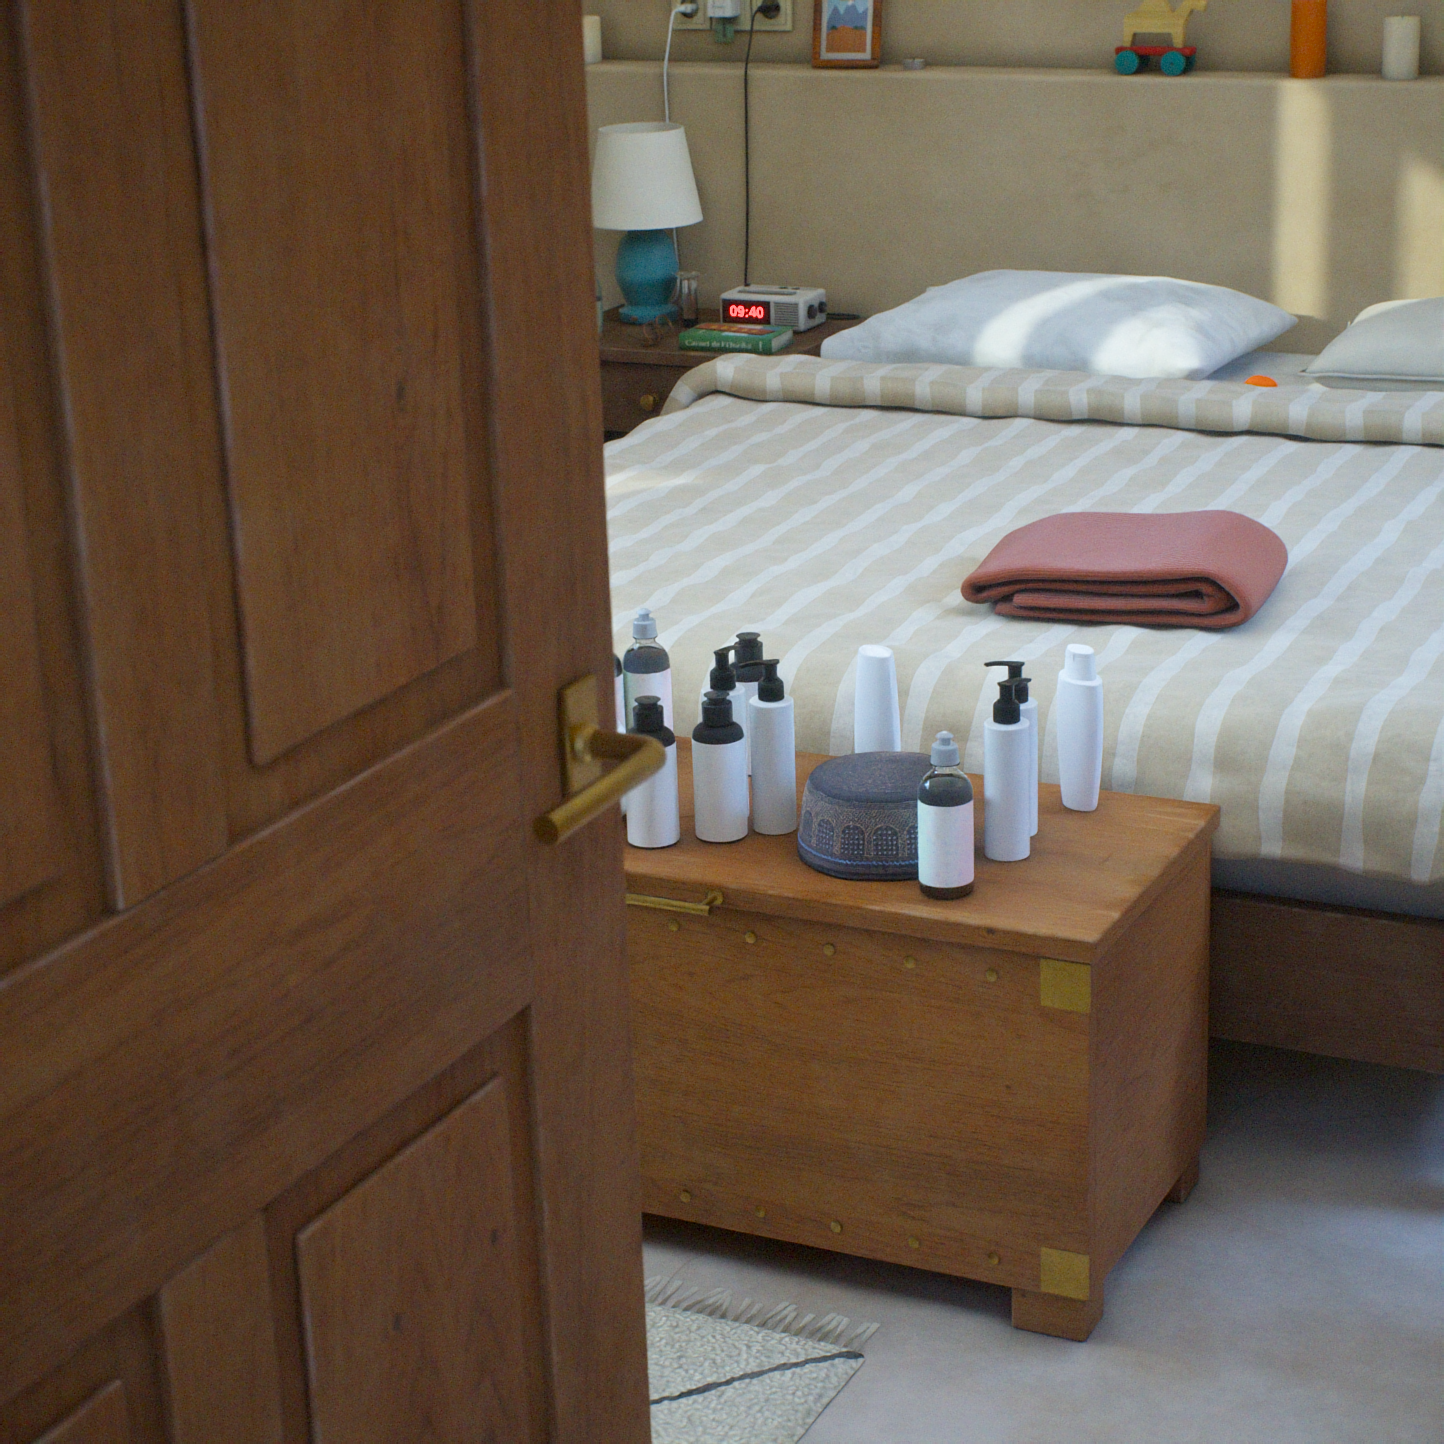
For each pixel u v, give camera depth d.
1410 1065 3.244
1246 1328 3.033
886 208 5.481
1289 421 4.384
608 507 4.147
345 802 1.430
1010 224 5.384
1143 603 3.516
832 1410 2.913
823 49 5.482
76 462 1.219
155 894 1.303
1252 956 3.288
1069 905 2.936
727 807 3.116
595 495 1.622
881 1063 3.015
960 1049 2.969
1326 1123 3.463
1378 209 5.082
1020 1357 2.995
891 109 5.418
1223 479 4.179
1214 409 4.432
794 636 3.529
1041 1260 3.001
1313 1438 2.838
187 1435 1.370
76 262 1.205
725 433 4.543
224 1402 1.394
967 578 3.587
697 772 3.115
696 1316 3.079
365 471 1.417
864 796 3.005
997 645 3.472
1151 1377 2.951
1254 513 4.009
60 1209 1.265
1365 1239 3.200
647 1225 3.284
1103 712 3.152
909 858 3.007
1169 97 5.184
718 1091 3.115
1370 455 4.292
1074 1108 2.931
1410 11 5.077
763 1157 3.116
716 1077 3.111
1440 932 3.182
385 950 1.479
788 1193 3.115
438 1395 1.581
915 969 2.964
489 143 1.482
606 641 1.653
